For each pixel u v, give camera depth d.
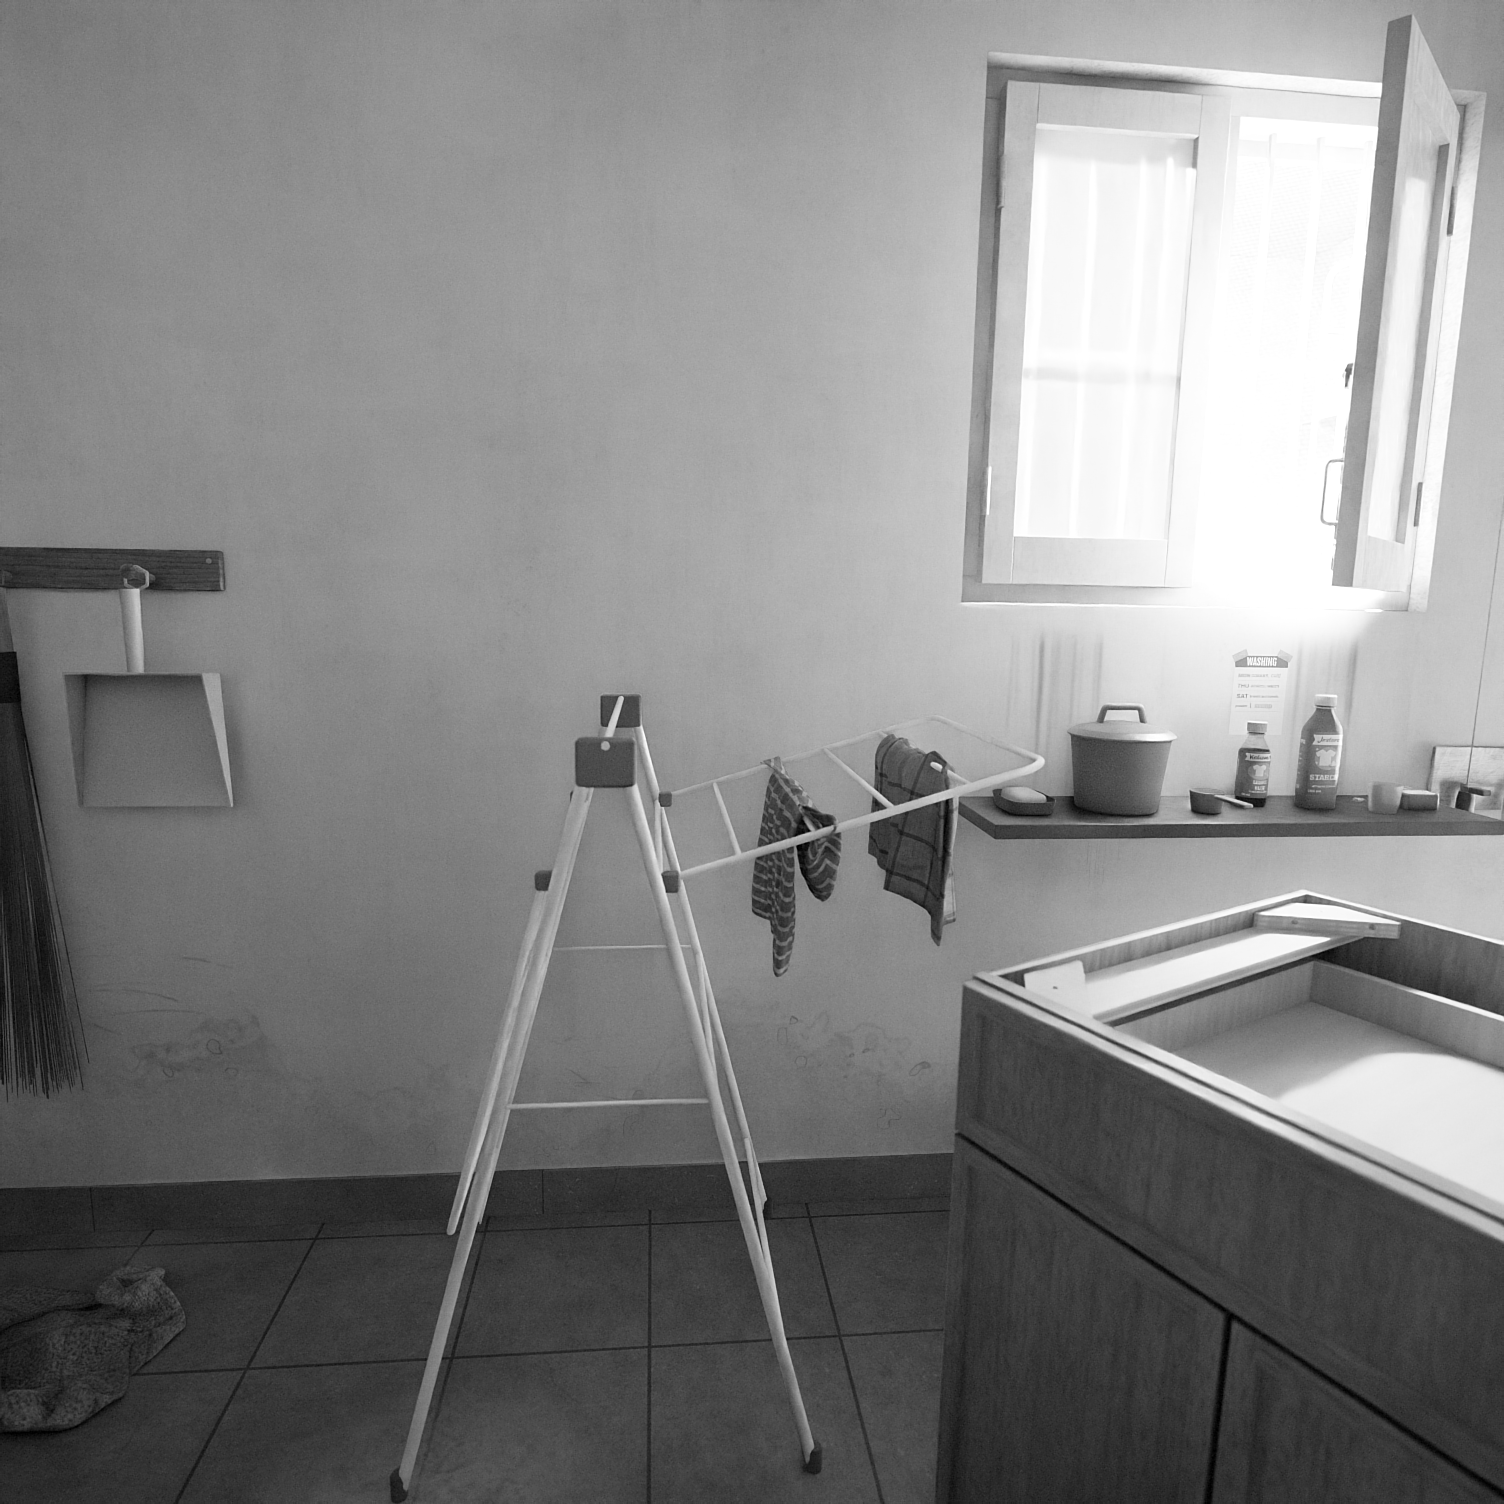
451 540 1.612
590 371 1.592
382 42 1.489
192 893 1.660
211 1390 1.389
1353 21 1.623
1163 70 1.620
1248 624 1.769
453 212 1.535
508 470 1.604
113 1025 1.681
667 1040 1.784
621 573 1.647
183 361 1.531
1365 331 1.470
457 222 1.538
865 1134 1.852
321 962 1.700
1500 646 1.824
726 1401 1.388
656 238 1.571
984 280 1.671
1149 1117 0.792
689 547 1.651
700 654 1.681
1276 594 1.809
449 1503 1.222
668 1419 1.355
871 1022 1.818
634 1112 1.799
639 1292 1.606
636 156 1.549
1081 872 1.812
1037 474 1.714
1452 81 1.654
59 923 1.646
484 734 1.666
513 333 1.572
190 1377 1.411
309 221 1.517
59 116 1.462
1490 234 1.702
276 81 1.483
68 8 1.441
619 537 1.637
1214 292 1.679
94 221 1.488
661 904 1.136
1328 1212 0.671
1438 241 1.667
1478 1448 0.592
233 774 1.636
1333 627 1.786
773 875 1.416
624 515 1.633
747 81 1.547
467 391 1.579
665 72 1.534
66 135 1.466
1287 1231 0.697
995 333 1.654
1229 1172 0.734
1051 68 1.621
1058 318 1.675
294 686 1.623
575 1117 1.790
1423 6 1.631
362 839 1.674
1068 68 1.620
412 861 1.688
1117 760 1.595
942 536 1.690
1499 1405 0.588
